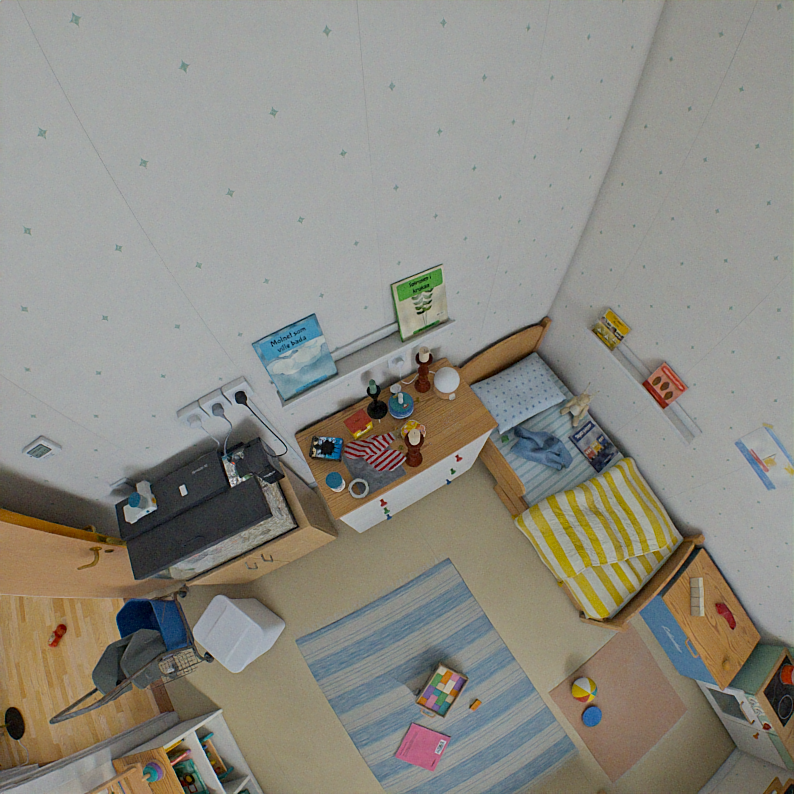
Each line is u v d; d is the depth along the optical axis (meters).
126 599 1.690
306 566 1.875
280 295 0.886
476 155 0.825
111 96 0.334
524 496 1.750
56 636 1.436
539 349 2.225
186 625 1.502
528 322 1.925
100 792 0.626
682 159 0.839
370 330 1.223
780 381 0.839
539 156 0.927
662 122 0.822
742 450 1.077
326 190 0.711
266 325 0.940
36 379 0.589
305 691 1.486
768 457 0.960
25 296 0.459
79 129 0.339
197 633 1.297
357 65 0.503
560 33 0.579
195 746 1.048
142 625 1.458
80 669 1.392
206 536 0.994
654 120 0.843
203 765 0.998
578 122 0.866
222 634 1.302
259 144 0.547
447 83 0.612
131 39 0.287
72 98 0.298
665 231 1.054
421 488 1.734
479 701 1.424
